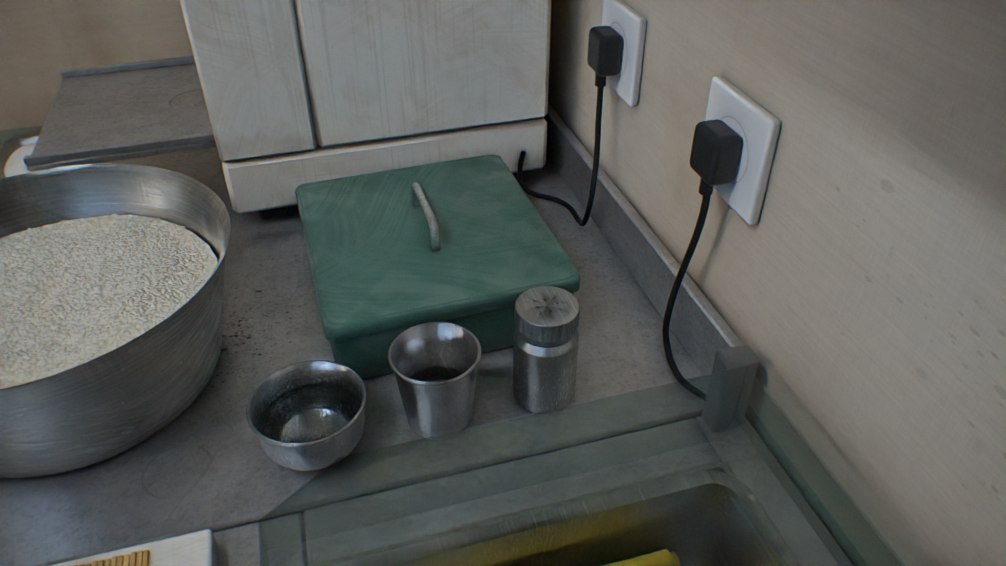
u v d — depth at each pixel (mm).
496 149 879
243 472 585
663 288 713
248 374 670
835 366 510
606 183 811
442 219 739
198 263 676
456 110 836
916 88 403
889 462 475
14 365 573
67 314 611
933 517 446
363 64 777
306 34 743
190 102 896
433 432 602
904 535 473
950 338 410
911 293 432
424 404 579
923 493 450
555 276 666
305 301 750
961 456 417
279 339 706
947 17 376
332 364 611
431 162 865
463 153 870
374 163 845
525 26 802
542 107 864
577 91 882
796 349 551
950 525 434
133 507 560
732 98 557
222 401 644
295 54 752
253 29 727
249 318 730
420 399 576
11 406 502
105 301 628
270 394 603
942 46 382
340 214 747
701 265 667
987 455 399
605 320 726
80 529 545
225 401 644
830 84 467
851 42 443
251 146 793
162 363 566
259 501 564
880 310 459
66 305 618
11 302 642
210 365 644
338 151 826
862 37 434
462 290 651
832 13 454
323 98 786
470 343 606
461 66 808
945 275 406
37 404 509
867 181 450
